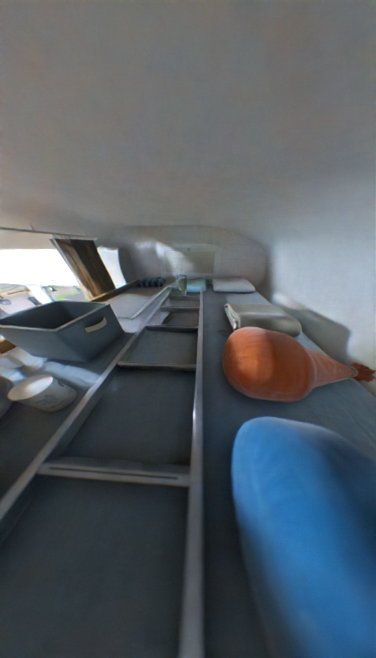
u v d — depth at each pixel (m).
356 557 0.099
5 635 0.148
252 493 0.166
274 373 0.267
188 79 0.171
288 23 0.121
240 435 0.234
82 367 0.481
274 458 0.163
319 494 0.126
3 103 0.203
